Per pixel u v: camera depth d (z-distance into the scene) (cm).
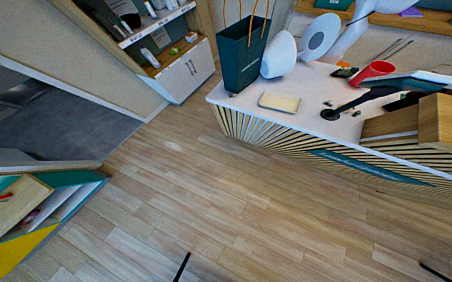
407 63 92.1
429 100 27.7
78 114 155.3
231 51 29.8
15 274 92.2
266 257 93.6
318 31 43.7
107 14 73.6
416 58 87.5
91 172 113.6
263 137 76.2
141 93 120.7
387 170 49.9
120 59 88.0
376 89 27.7
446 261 90.7
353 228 100.1
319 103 46.1
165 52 112.4
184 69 122.5
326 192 111.8
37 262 94.9
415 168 39.6
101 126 147.0
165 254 95.5
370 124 39.3
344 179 116.3
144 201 111.6
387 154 37.3
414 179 48.2
